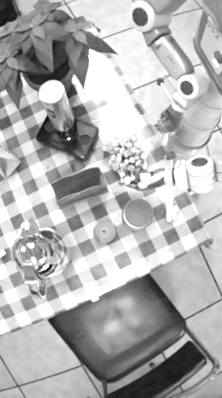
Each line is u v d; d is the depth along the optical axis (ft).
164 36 2.251
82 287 2.762
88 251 2.811
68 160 2.940
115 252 2.807
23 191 2.900
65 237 2.832
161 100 5.631
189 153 4.005
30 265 2.104
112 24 5.920
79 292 2.755
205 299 5.082
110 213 2.861
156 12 2.105
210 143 5.497
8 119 3.014
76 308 3.655
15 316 2.722
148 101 5.630
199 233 2.822
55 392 4.837
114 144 2.786
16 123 3.006
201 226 2.832
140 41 5.842
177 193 2.881
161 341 3.579
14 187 2.907
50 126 2.920
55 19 2.457
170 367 2.806
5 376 4.883
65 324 3.627
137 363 3.542
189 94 2.308
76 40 2.267
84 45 2.285
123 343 3.577
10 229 2.848
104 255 2.804
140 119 2.992
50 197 2.889
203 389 4.805
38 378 4.884
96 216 2.858
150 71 5.728
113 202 2.875
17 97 2.415
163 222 2.842
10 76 2.205
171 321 3.617
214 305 5.062
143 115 2.998
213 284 5.120
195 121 3.175
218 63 1.969
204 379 2.354
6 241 2.831
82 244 2.821
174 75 2.335
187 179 2.161
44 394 4.829
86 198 2.864
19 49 2.208
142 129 2.977
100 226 2.692
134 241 2.820
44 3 2.337
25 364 4.928
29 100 3.042
